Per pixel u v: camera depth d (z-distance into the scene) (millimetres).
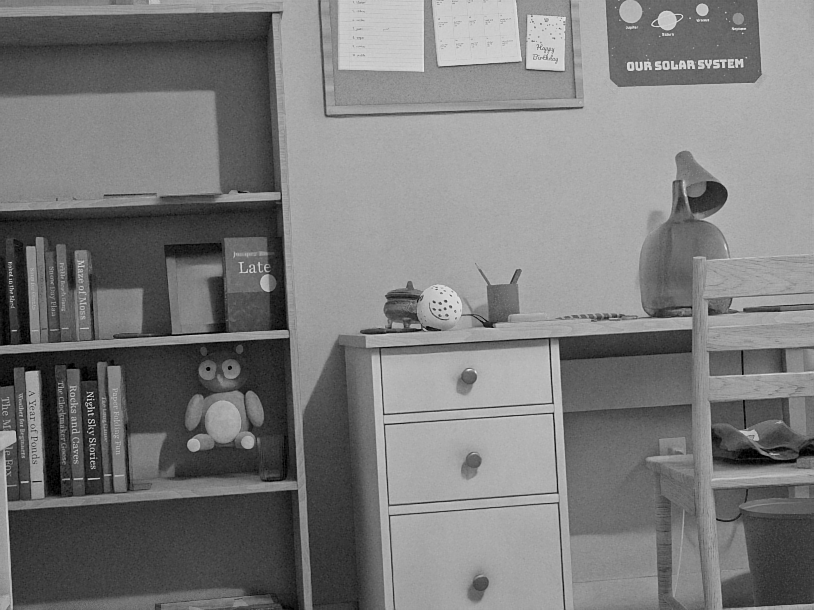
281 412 3291
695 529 3463
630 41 3460
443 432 2791
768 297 3503
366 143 3357
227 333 2990
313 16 3344
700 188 3165
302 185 3332
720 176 3490
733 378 2424
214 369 3100
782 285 2377
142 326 3246
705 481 2444
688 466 2639
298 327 3325
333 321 3337
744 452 2751
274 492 3285
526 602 2810
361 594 3223
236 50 3291
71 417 2963
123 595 3229
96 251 3234
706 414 2435
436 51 3375
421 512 2780
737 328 2406
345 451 3336
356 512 3238
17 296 2982
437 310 2820
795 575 3002
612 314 3278
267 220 3294
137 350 3244
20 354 3204
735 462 2663
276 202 3055
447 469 2791
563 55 3422
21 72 3216
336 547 3328
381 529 2766
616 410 3438
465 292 3387
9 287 2959
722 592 3455
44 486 2965
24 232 3211
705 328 2409
